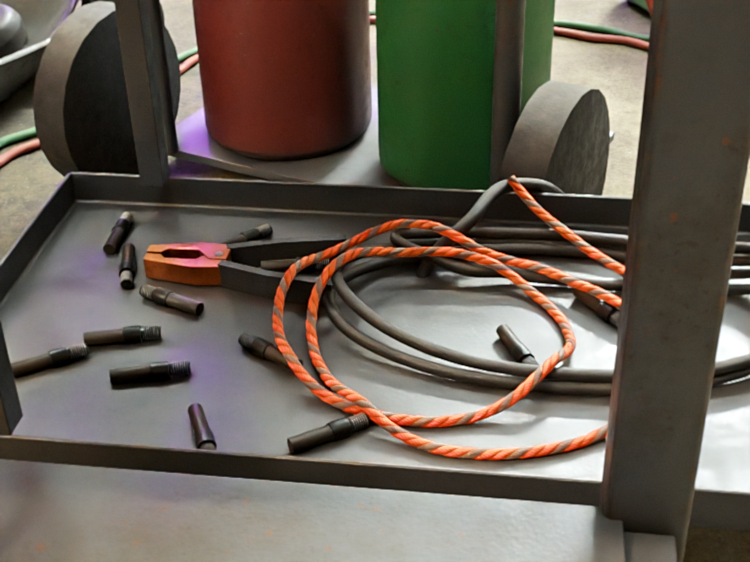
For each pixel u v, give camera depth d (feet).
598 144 3.605
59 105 3.906
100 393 2.584
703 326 1.472
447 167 3.825
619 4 5.831
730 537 2.772
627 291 1.500
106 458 2.324
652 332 1.487
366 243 3.097
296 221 3.204
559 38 5.467
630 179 4.284
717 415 2.471
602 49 5.341
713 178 1.361
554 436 2.426
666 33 1.278
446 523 1.667
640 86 4.984
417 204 3.185
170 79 4.387
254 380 2.610
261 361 2.669
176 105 4.460
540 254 3.008
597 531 1.647
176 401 2.553
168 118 4.175
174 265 2.915
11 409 2.323
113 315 2.840
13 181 4.386
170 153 4.244
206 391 2.581
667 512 1.644
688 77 1.300
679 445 1.578
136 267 3.023
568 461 2.361
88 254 3.083
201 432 2.405
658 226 1.405
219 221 3.214
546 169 3.207
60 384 2.614
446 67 3.639
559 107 3.287
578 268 2.969
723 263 1.420
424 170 3.862
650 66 1.359
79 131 4.001
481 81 3.658
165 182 3.215
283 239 2.985
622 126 4.660
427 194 3.164
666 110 1.325
